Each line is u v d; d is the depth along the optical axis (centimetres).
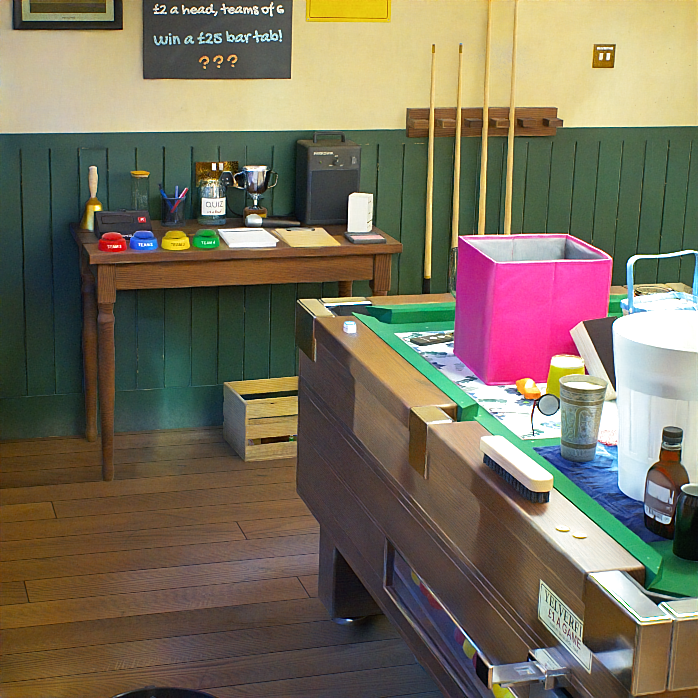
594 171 561.1
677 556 248.3
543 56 543.0
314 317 374.1
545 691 250.7
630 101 557.7
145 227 485.5
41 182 503.2
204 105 512.1
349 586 389.4
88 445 520.0
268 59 512.3
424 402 311.5
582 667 238.4
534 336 335.7
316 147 507.9
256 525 457.6
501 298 331.2
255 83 515.2
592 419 288.8
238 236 487.6
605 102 554.9
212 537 447.9
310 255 483.4
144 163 511.5
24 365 518.2
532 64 542.6
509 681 240.7
